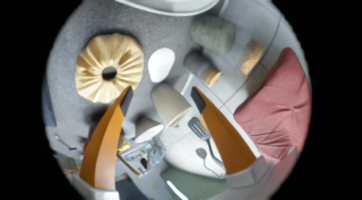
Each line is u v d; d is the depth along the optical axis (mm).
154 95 191
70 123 64
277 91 58
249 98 103
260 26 60
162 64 156
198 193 295
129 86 73
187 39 143
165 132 667
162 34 106
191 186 421
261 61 100
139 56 91
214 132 53
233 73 166
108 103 131
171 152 796
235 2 62
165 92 182
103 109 129
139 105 211
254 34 84
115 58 68
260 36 75
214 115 55
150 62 135
